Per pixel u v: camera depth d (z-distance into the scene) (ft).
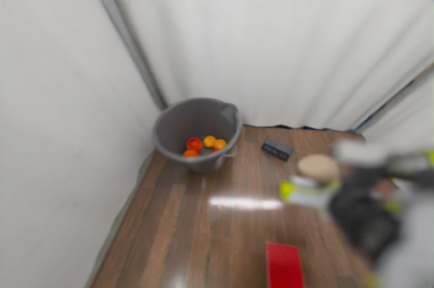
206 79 2.046
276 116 2.554
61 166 1.100
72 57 1.119
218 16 1.433
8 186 0.857
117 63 1.568
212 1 1.341
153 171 2.076
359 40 1.574
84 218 1.324
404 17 1.366
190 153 1.956
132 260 1.440
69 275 1.189
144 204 1.784
